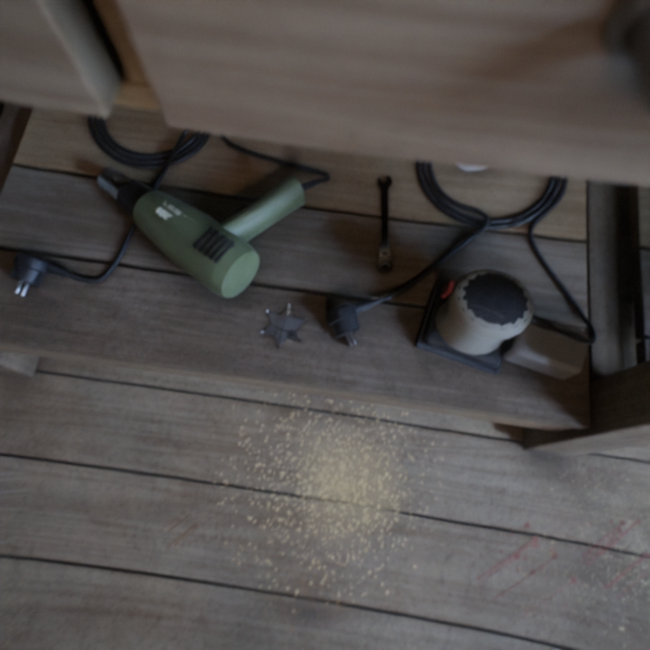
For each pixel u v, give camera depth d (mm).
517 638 769
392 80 161
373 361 668
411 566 795
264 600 778
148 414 864
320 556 798
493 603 781
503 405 651
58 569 790
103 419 861
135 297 693
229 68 167
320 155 770
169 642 761
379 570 792
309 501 823
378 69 158
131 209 682
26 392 875
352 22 145
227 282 636
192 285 700
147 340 674
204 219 651
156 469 836
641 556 807
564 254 720
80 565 794
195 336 677
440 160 194
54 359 894
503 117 169
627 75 150
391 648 761
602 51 144
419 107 170
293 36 152
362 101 171
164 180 753
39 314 684
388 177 753
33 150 765
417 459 845
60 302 690
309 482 832
